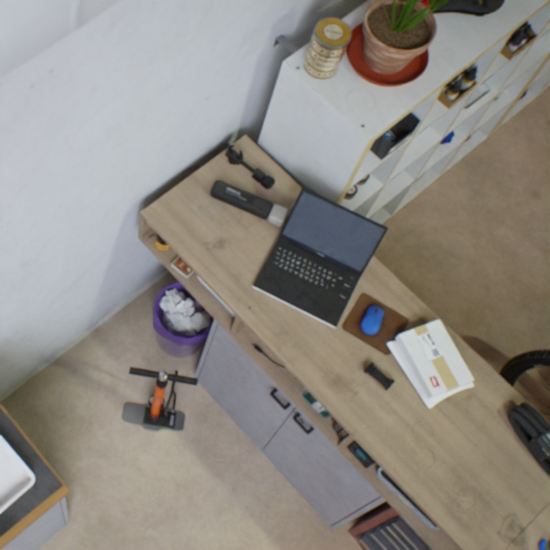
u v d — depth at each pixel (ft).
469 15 9.938
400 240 14.106
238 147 10.924
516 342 13.411
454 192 14.499
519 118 15.142
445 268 13.913
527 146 14.905
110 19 7.258
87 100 8.021
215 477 12.464
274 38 9.892
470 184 14.569
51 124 7.900
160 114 9.334
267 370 10.356
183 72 8.950
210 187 10.676
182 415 12.794
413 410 9.555
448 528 9.038
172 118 9.626
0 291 9.972
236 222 10.482
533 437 9.217
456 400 9.612
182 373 13.100
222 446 12.652
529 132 15.025
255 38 9.536
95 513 12.223
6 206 8.501
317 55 9.228
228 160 10.821
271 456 12.248
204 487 12.402
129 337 13.323
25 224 9.096
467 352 9.848
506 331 13.484
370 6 9.219
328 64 9.286
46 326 11.973
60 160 8.551
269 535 12.145
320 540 12.130
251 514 12.259
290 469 11.921
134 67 8.160
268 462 12.568
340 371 9.725
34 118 7.618
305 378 9.684
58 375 13.050
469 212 14.346
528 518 9.096
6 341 11.339
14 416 12.777
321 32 9.089
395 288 10.161
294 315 9.995
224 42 9.079
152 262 13.080
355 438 9.439
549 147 14.905
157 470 12.490
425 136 12.065
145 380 13.044
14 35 4.862
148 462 12.535
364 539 11.269
